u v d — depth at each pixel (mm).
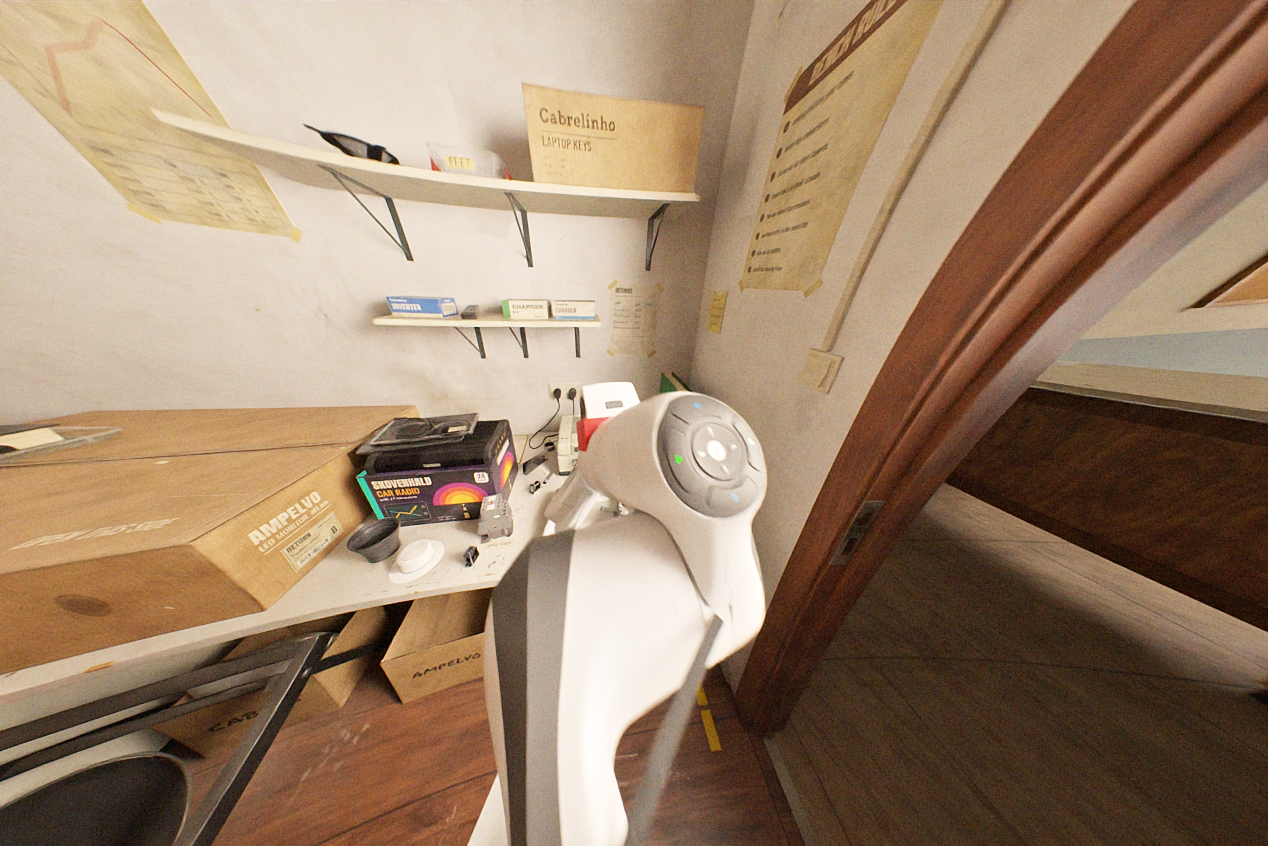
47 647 583
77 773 824
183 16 749
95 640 591
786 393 664
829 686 1052
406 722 964
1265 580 1307
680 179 753
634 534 167
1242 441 1294
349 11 748
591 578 142
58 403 1057
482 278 995
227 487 636
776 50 716
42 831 774
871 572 600
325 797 879
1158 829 959
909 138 439
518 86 808
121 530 554
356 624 1028
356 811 855
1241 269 1691
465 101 810
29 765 767
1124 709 1147
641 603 139
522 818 98
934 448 435
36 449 783
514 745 108
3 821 760
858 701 1031
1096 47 326
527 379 1185
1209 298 1736
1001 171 358
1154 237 323
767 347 727
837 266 530
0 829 755
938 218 400
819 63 594
